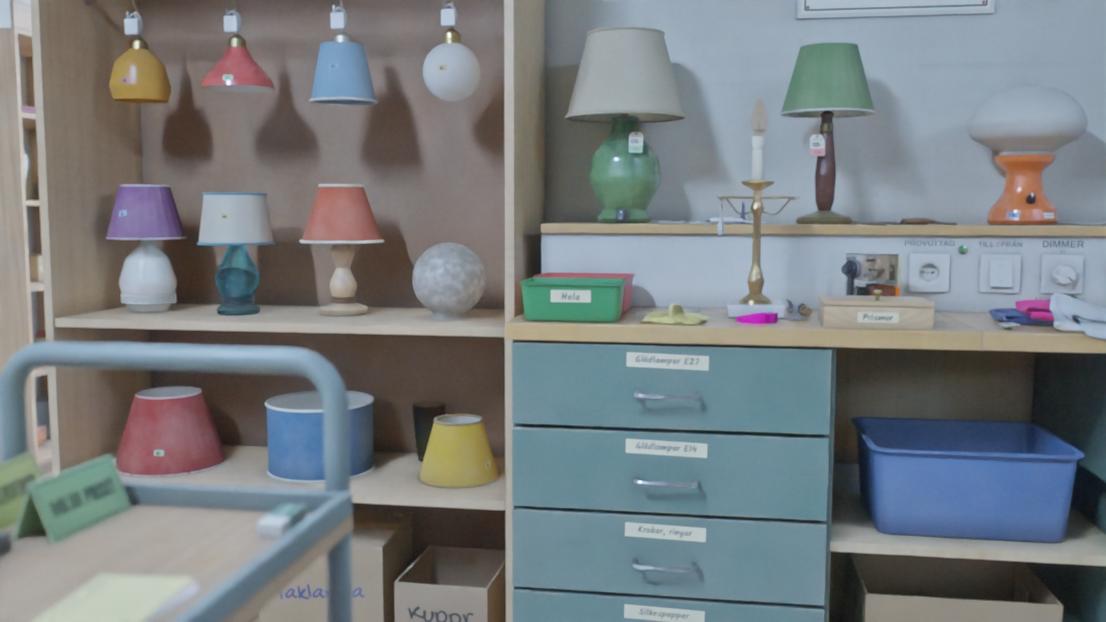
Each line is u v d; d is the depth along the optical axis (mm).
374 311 2462
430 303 2271
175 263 2654
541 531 1908
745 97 2391
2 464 914
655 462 1861
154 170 2638
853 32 2338
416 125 2515
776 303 1991
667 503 1864
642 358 1846
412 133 2519
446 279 2237
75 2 2354
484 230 2513
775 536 1838
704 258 2155
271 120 2574
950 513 1859
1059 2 2262
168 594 729
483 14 2462
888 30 2326
